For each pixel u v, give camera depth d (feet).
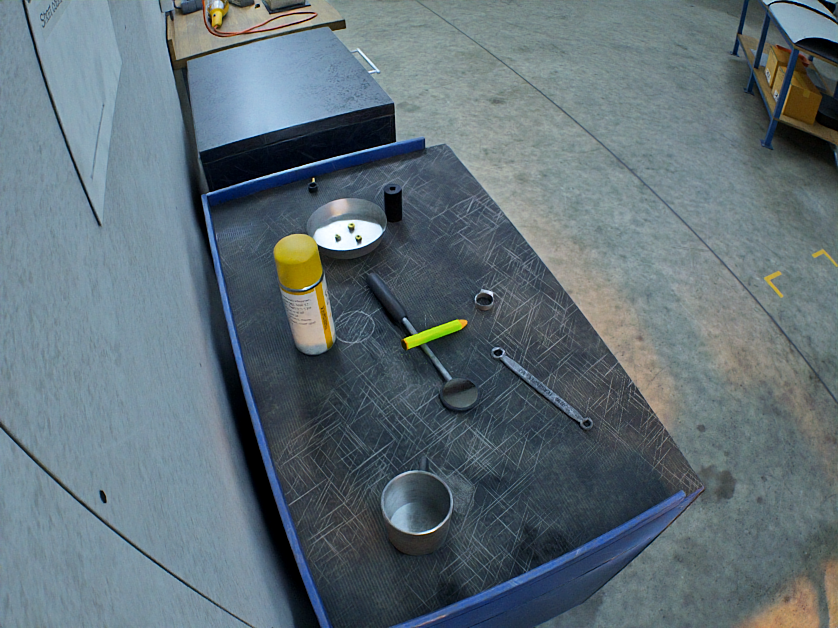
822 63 14.705
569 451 2.548
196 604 1.114
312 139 4.536
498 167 9.246
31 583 0.487
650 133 10.161
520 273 3.300
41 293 0.852
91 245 1.268
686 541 5.098
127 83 2.340
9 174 0.780
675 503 2.255
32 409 0.689
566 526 2.303
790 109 9.605
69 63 1.248
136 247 1.859
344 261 3.378
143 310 1.717
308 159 4.662
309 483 2.460
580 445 2.566
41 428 0.700
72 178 1.197
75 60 1.319
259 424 2.549
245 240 3.521
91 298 1.167
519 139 9.836
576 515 2.334
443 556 2.234
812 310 7.142
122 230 1.684
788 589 4.535
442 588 2.138
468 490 2.436
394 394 2.773
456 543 2.272
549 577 2.217
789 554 4.810
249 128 4.380
